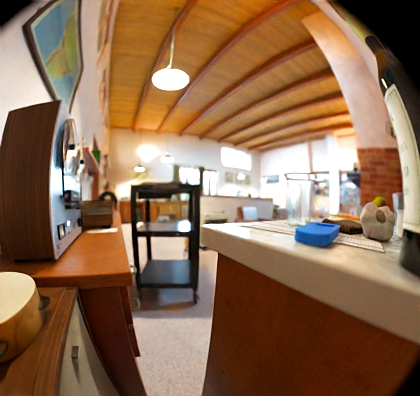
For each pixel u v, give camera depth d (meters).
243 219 2.945
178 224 1.822
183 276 1.622
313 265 0.109
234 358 0.225
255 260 0.175
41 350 0.111
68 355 0.145
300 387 0.099
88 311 0.318
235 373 0.217
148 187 1.316
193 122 6.078
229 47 1.971
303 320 0.124
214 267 2.339
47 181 0.304
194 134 7.857
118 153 6.739
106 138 5.904
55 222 0.346
